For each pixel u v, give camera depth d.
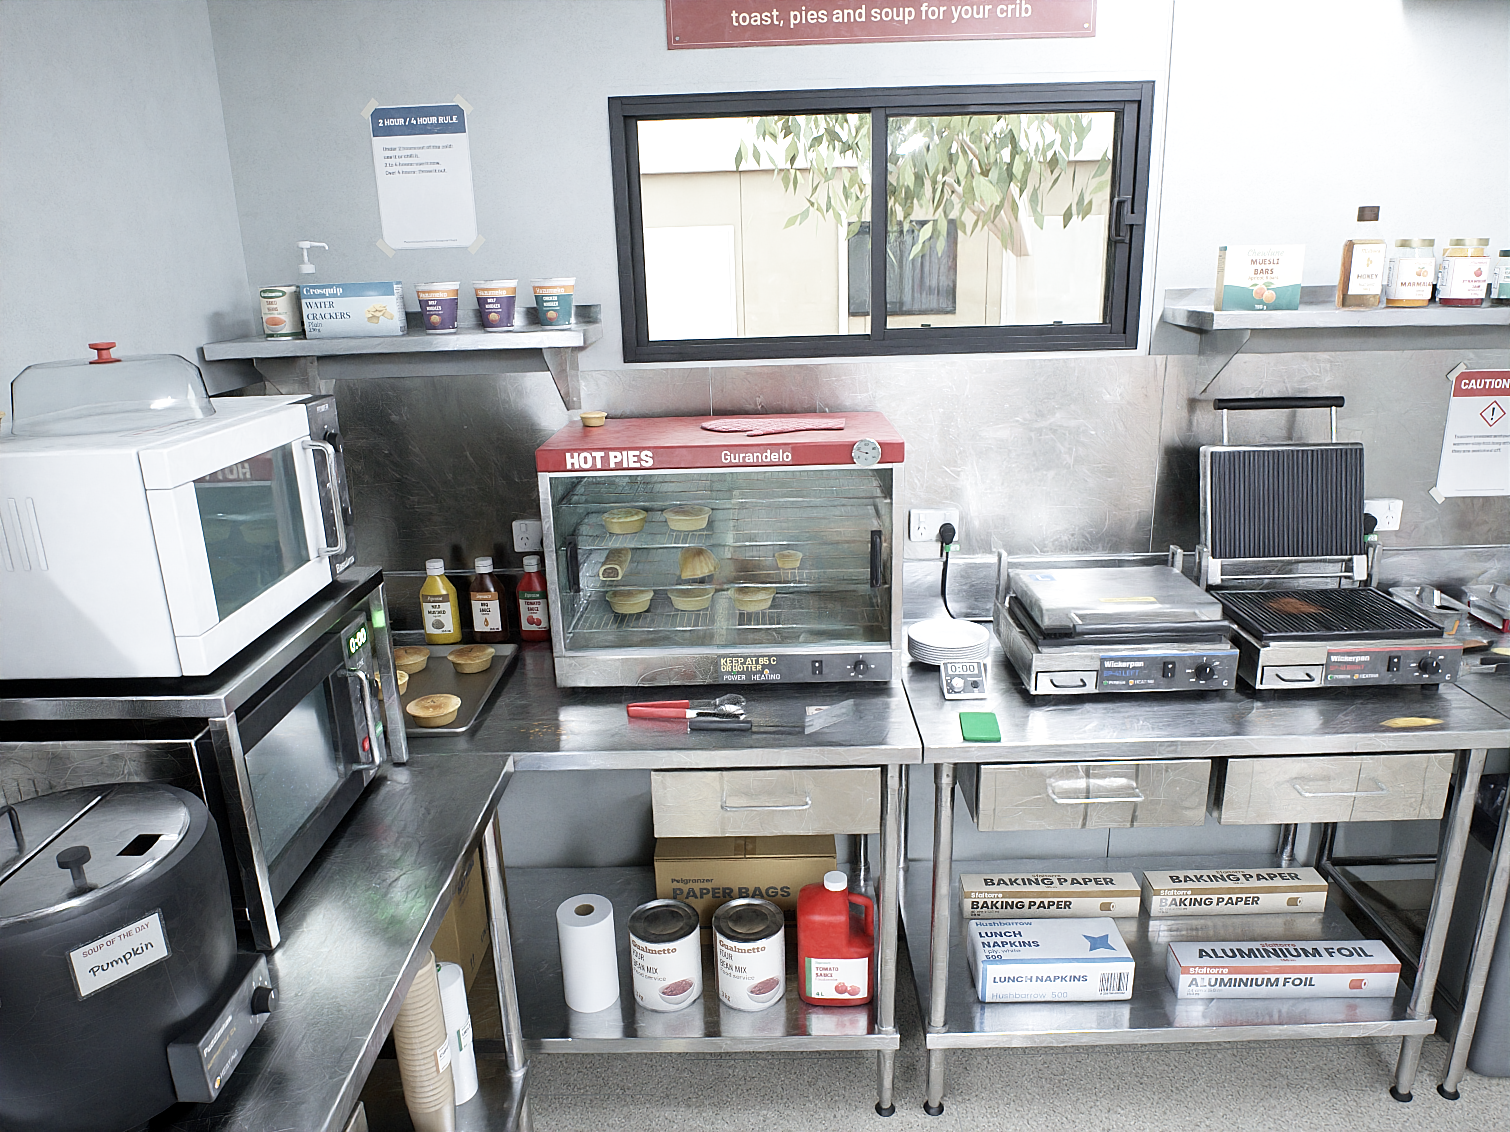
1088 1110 2.182
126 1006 1.014
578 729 2.004
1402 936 2.689
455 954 2.224
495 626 2.470
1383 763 1.887
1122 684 2.030
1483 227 2.272
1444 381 2.371
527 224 2.310
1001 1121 2.164
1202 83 2.198
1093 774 1.903
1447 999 2.164
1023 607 2.232
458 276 2.345
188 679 1.309
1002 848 2.755
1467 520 2.467
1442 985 2.201
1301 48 2.173
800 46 2.193
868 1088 2.266
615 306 2.359
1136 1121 2.148
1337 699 2.021
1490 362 2.356
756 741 1.931
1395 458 2.426
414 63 2.215
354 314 2.132
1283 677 1.999
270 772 1.457
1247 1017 2.126
